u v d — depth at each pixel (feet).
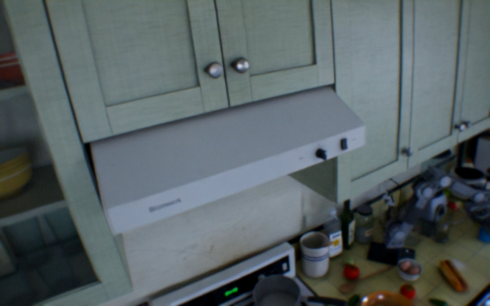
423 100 3.356
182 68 2.005
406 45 2.943
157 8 1.827
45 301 1.939
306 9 2.322
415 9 2.880
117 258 2.102
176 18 1.898
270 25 2.217
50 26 1.610
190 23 1.926
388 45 2.853
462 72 3.595
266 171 2.021
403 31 2.871
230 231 3.893
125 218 1.655
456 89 3.618
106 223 2.002
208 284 3.622
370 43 2.732
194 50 1.988
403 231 4.033
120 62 1.813
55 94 1.663
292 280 3.727
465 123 3.870
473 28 3.485
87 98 1.754
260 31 2.193
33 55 1.557
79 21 1.622
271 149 2.050
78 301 2.041
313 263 4.080
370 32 2.698
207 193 1.858
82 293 2.041
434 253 4.213
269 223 4.165
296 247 4.488
